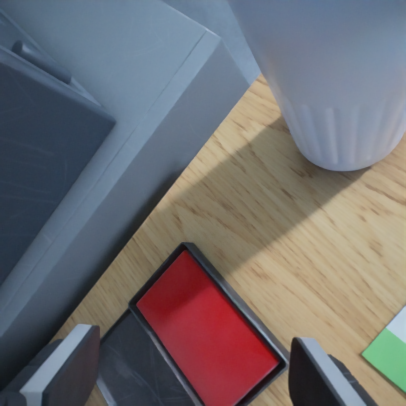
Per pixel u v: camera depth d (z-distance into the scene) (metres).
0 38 0.275
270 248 0.219
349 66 0.085
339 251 0.200
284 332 0.207
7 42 0.282
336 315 0.196
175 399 0.229
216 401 0.206
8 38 0.302
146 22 0.341
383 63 0.085
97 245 0.381
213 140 0.251
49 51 0.406
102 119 0.318
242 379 0.201
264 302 0.215
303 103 0.114
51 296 0.384
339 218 0.203
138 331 0.251
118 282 0.270
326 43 0.076
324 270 0.202
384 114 0.122
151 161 0.346
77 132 0.307
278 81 0.109
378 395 0.181
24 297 0.359
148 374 0.242
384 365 0.181
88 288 0.436
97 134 0.326
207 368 0.211
